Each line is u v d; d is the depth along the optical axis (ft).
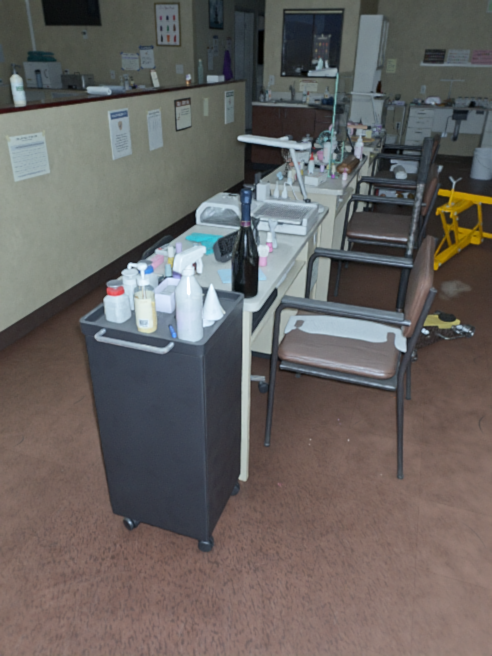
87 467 6.491
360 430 7.209
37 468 6.462
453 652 4.551
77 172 10.144
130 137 11.737
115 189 11.512
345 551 5.456
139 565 5.270
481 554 5.449
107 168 11.085
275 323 5.976
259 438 7.027
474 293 11.411
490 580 5.180
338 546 5.509
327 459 6.685
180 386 4.383
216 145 16.603
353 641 4.623
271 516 5.851
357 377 6.056
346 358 6.108
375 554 5.429
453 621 4.800
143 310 4.307
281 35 21.633
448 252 12.913
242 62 30.569
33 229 9.236
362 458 6.711
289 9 21.055
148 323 4.373
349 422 7.361
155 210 13.445
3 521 5.732
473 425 7.344
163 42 23.323
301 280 7.885
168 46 23.358
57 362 8.646
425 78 25.969
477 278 12.180
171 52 23.434
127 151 11.659
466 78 25.396
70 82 24.340
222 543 5.521
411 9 24.871
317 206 7.389
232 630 4.694
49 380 8.175
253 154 22.568
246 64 30.678
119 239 12.019
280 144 6.765
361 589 5.072
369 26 20.870
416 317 5.468
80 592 4.998
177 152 14.081
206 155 15.979
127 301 4.579
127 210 12.139
